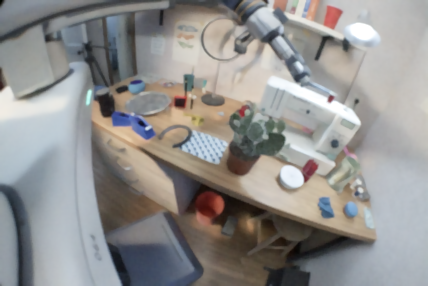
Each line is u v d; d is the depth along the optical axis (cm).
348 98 72.3
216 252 95.0
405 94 47.7
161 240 72.6
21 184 5.7
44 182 6.8
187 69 98.8
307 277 64.9
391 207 42.4
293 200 51.1
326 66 67.9
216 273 84.1
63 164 9.2
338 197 54.8
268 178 56.6
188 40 85.2
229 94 100.2
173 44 89.8
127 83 93.8
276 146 44.1
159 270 60.7
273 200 50.0
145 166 73.2
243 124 44.0
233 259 93.0
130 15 80.0
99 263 7.6
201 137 66.2
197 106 84.2
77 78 19.5
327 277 57.3
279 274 80.9
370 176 63.6
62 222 6.2
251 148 49.1
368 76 60.1
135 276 54.9
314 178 60.5
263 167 60.2
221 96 95.3
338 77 68.4
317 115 51.7
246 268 89.2
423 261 17.6
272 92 52.7
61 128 11.0
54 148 9.2
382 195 50.4
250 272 87.3
